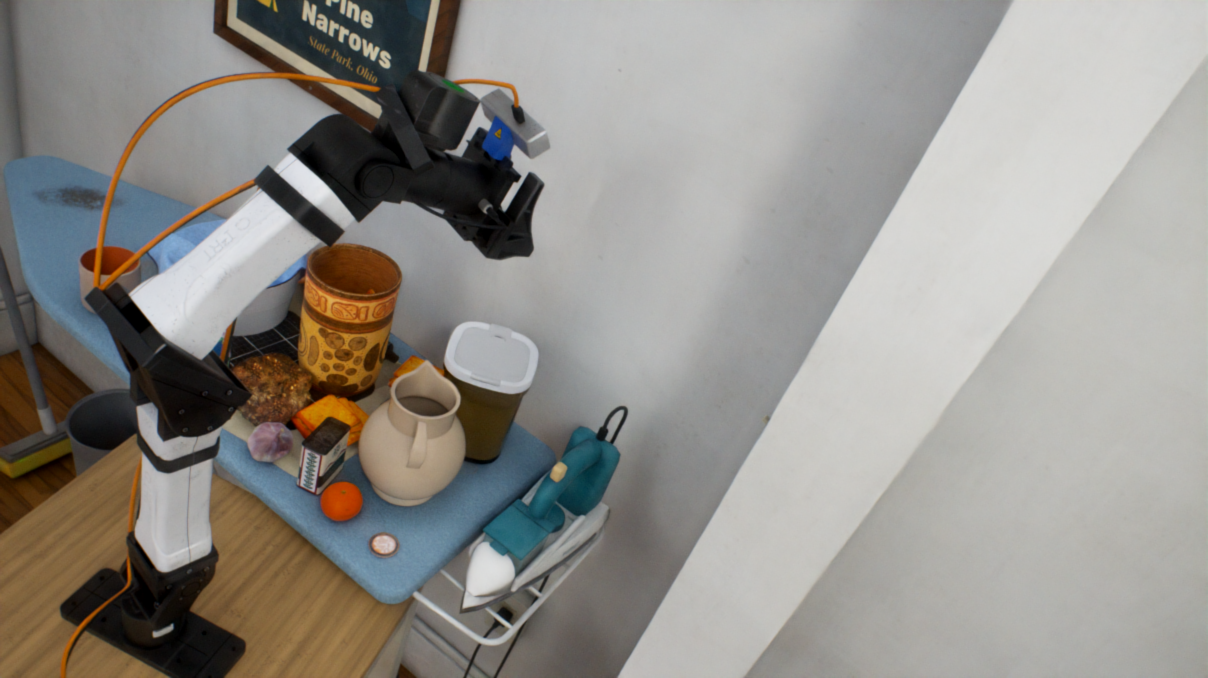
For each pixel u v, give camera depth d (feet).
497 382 3.618
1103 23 1.716
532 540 3.357
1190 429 2.793
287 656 3.086
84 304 3.902
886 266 2.149
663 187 3.524
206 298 2.166
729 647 2.950
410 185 2.474
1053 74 1.797
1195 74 2.436
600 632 4.818
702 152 3.371
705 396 3.808
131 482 3.464
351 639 3.222
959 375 2.152
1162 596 3.046
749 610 2.835
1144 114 1.736
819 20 2.944
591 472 3.728
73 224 4.407
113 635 2.909
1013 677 3.499
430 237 4.364
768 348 3.543
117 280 3.827
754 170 3.281
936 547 3.467
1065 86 1.793
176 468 2.445
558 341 4.159
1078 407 2.961
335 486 3.434
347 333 3.734
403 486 3.413
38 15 5.563
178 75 4.990
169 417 2.232
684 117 3.356
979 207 1.977
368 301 3.655
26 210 4.375
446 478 3.496
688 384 3.834
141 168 5.572
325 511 3.384
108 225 4.494
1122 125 1.764
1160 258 2.658
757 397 3.662
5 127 6.157
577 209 3.801
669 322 3.763
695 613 2.976
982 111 1.898
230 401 2.363
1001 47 1.830
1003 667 3.507
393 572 3.327
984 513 3.299
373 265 3.977
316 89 4.316
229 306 2.243
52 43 5.596
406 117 2.371
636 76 3.401
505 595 3.452
